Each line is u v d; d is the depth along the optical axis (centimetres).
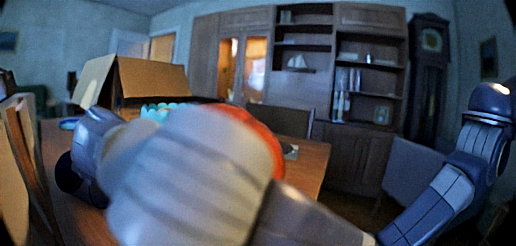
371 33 156.4
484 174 12.5
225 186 6.3
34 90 162.9
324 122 174.2
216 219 5.7
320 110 186.4
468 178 13.9
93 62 62.4
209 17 243.4
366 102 194.8
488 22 66.7
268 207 8.8
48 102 175.9
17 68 132.2
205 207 5.7
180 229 5.0
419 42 139.0
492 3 52.7
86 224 16.8
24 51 139.0
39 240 38.0
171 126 7.3
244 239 6.8
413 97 154.5
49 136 40.4
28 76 155.8
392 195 106.5
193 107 7.7
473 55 102.2
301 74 192.4
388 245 18.9
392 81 178.0
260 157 7.7
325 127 172.2
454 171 16.6
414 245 15.7
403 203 93.1
